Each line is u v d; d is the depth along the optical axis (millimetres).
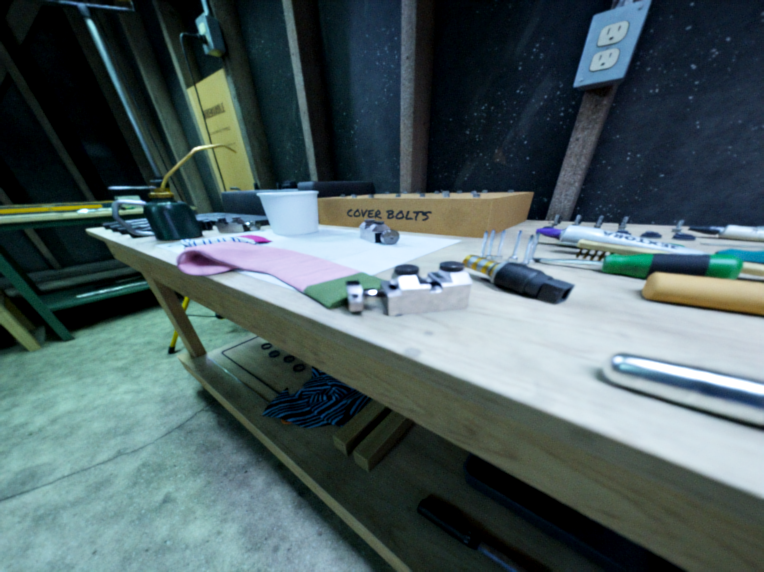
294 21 778
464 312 190
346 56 821
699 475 85
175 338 1293
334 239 470
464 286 184
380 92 809
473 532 441
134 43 1346
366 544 589
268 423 683
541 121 620
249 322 332
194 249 281
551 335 159
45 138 1828
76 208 1496
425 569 415
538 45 568
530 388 118
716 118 477
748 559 106
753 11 415
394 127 833
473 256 251
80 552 591
